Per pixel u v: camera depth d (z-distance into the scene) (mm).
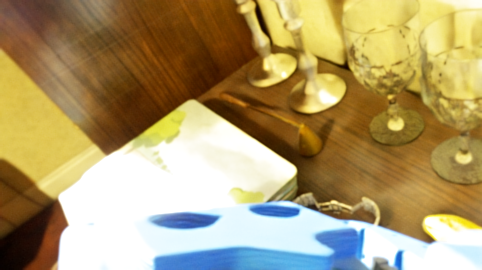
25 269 1651
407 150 455
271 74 642
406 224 386
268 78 640
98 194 521
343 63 657
